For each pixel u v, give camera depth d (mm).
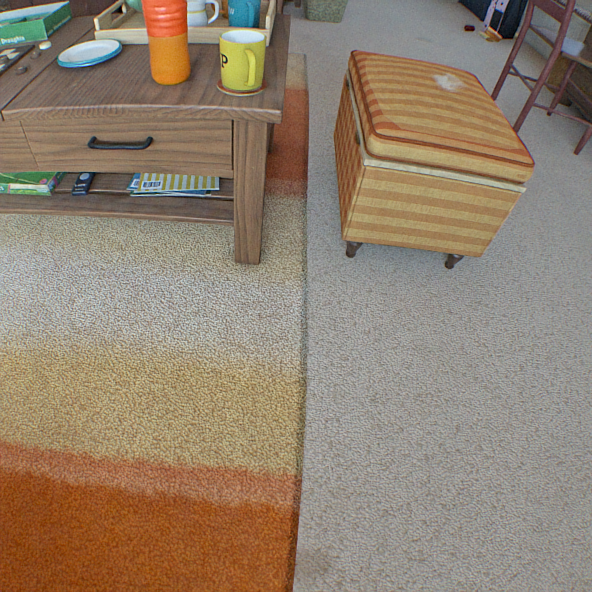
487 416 794
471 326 932
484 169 725
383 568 620
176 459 727
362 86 837
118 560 609
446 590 588
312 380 842
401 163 754
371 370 858
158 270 992
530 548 620
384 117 732
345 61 1845
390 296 977
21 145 748
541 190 1300
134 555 617
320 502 694
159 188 976
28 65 773
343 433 775
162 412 782
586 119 1798
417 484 712
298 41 1991
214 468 721
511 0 2241
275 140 1343
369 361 871
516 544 628
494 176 736
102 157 768
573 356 884
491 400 816
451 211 833
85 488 682
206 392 810
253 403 801
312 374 850
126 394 799
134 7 888
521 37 1433
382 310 952
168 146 739
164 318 911
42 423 748
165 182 990
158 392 806
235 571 611
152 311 920
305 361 865
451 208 826
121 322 899
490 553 623
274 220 1107
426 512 679
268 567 616
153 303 933
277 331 900
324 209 1152
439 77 848
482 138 714
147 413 779
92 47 786
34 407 768
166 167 786
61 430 745
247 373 838
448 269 1038
